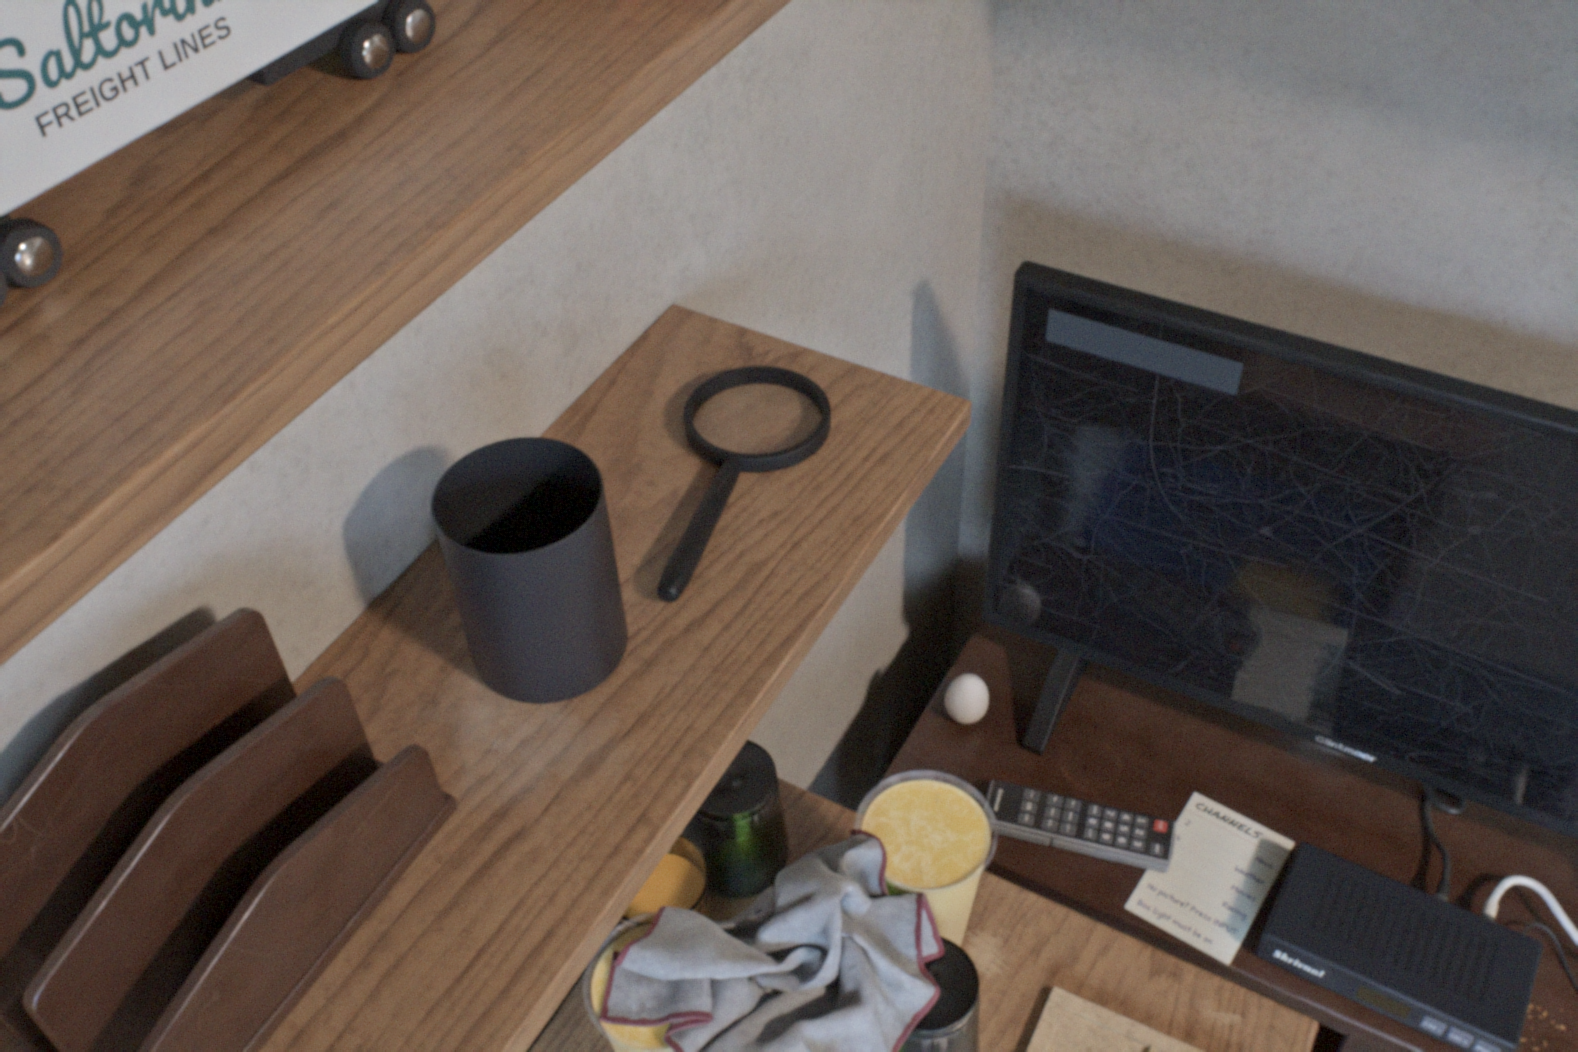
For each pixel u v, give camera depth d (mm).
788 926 937
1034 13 1267
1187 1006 1083
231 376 375
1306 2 1147
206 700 614
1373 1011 1260
